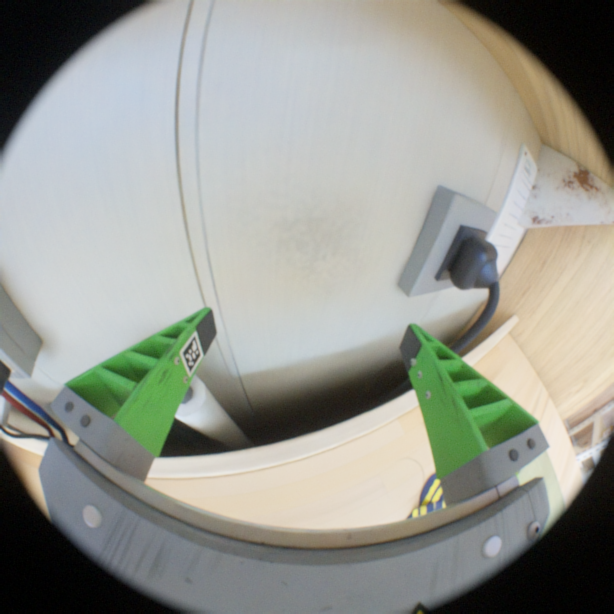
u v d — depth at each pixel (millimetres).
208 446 331
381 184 129
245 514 126
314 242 148
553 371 218
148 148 67
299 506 140
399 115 91
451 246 166
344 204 133
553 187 126
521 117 82
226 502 132
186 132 70
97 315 116
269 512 131
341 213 138
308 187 117
